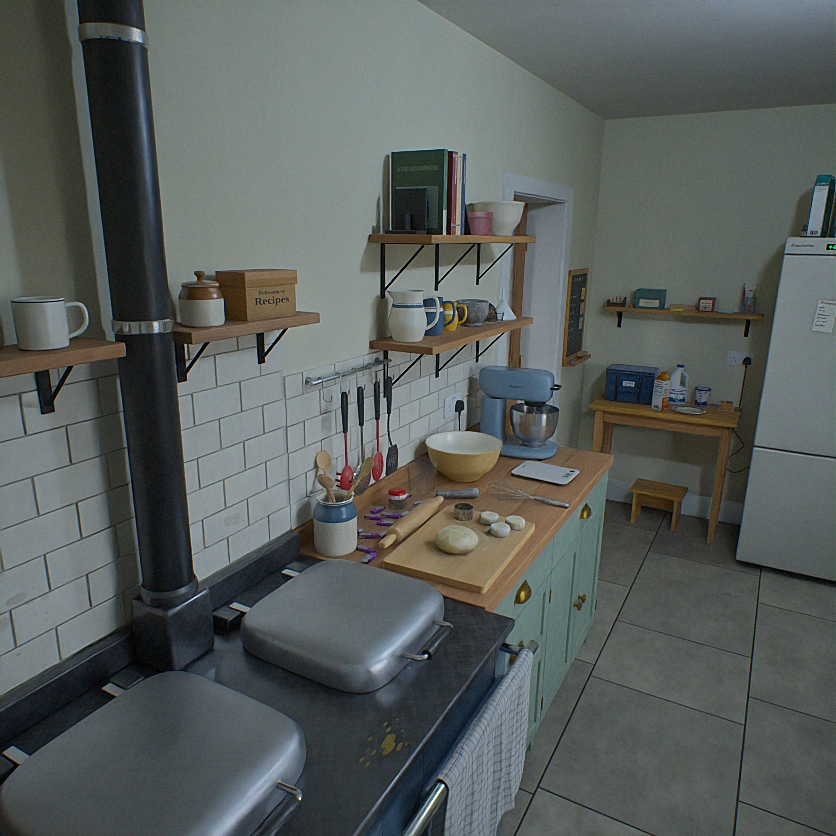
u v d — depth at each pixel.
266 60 1.546
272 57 1.562
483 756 1.269
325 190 1.806
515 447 2.720
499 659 1.570
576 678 2.766
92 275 1.238
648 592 3.444
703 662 2.880
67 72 1.142
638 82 3.122
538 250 3.793
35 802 0.969
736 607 3.313
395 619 1.435
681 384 4.162
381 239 2.000
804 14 2.156
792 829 2.069
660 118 3.968
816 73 2.916
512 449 2.699
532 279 3.850
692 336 4.164
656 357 4.300
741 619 3.209
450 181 2.021
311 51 1.677
